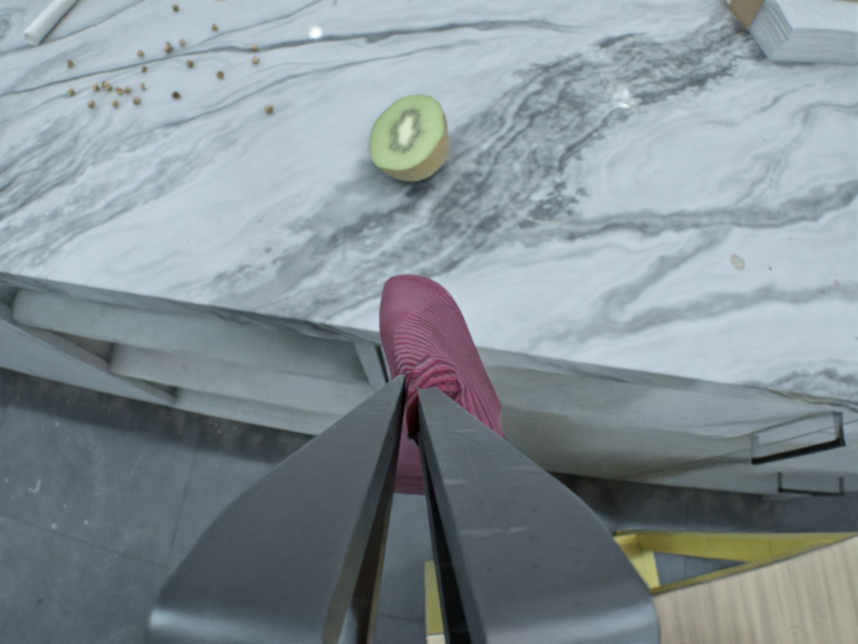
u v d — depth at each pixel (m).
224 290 0.297
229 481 1.106
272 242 0.311
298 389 0.791
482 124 0.353
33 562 1.003
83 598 0.983
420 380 0.112
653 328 0.295
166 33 0.391
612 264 0.311
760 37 0.403
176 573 0.050
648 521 1.094
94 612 0.973
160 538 1.048
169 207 0.320
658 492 1.120
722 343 0.293
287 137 0.344
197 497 1.088
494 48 0.386
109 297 0.312
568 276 0.307
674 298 0.304
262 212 0.320
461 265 0.308
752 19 0.405
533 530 0.061
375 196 0.326
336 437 0.086
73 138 0.344
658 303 0.302
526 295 0.301
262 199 0.323
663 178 0.340
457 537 0.061
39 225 0.314
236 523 0.060
